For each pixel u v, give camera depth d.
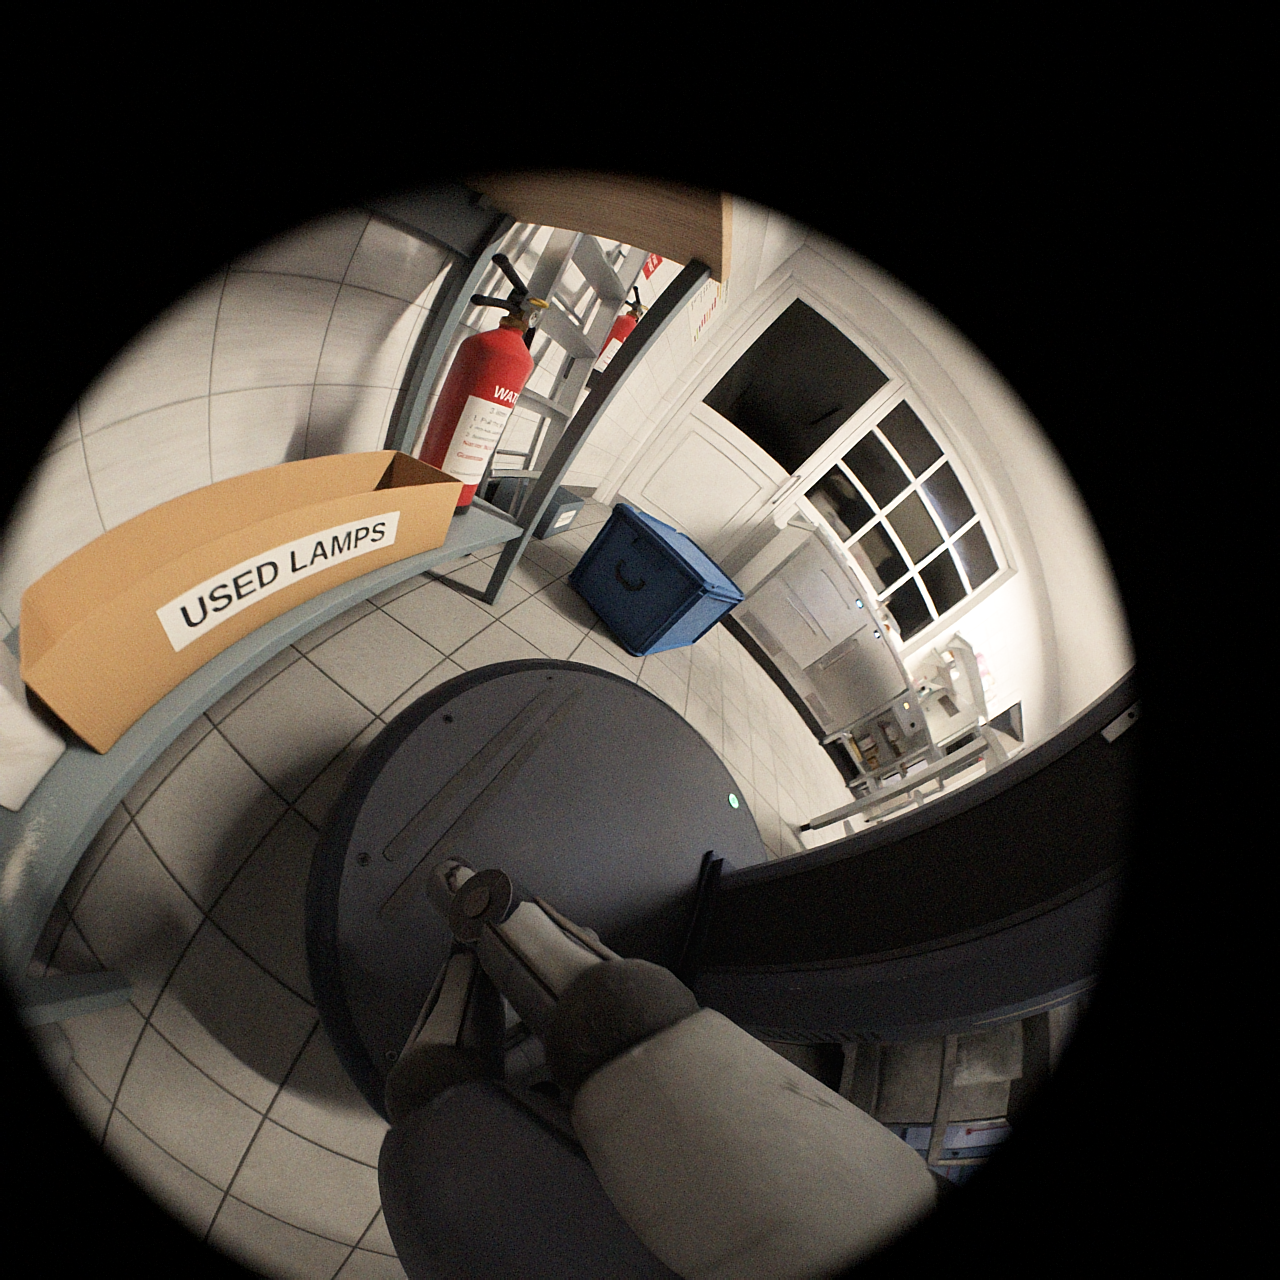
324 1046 0.229
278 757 0.359
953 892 0.075
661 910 0.244
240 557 0.146
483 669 0.273
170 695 0.147
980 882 0.061
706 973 0.201
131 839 0.185
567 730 0.284
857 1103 0.374
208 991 0.180
